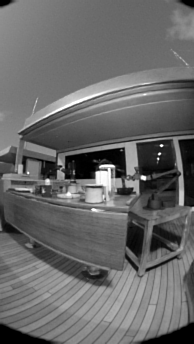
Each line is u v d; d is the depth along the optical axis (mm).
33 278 465
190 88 995
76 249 527
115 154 4161
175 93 1154
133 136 2832
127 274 593
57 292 372
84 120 2077
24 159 5598
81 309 235
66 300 306
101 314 193
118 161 5576
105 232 480
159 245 975
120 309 226
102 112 1832
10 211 941
